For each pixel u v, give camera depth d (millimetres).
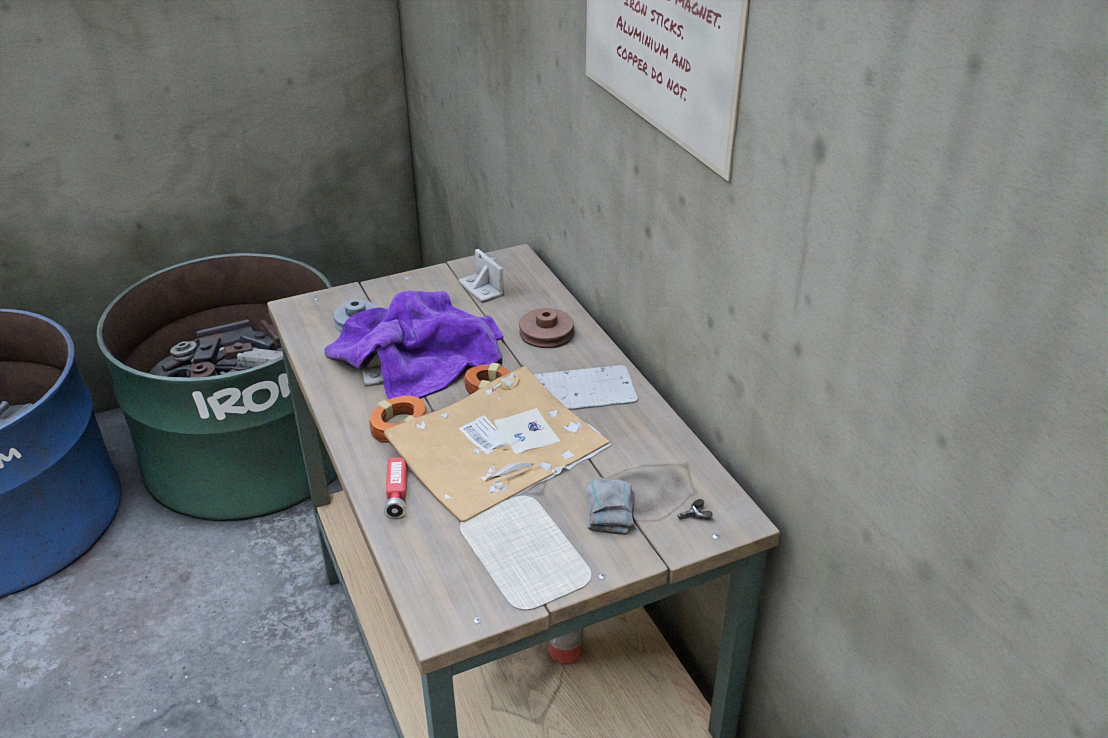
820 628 1465
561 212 1969
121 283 2723
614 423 1663
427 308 1845
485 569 1410
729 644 1617
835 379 1279
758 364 1440
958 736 1230
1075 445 954
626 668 1891
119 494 2608
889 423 1201
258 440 2439
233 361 2640
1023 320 974
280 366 2371
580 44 1708
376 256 3004
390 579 1396
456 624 1333
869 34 1069
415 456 1573
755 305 1408
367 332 1835
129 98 2479
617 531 1459
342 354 1753
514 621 1337
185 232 2721
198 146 2612
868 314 1186
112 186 2576
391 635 1954
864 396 1233
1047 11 865
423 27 2482
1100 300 888
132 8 2375
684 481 1551
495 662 1903
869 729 1411
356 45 2641
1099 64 832
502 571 1404
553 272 2089
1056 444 975
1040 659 1068
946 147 1009
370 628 1968
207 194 2690
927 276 1080
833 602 1415
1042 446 992
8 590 2352
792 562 1491
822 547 1405
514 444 1612
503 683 1866
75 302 2699
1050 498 999
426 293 1904
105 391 2875
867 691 1392
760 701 1704
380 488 1541
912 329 1123
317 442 2139
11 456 2208
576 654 1890
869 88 1089
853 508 1313
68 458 2352
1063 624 1025
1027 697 1101
